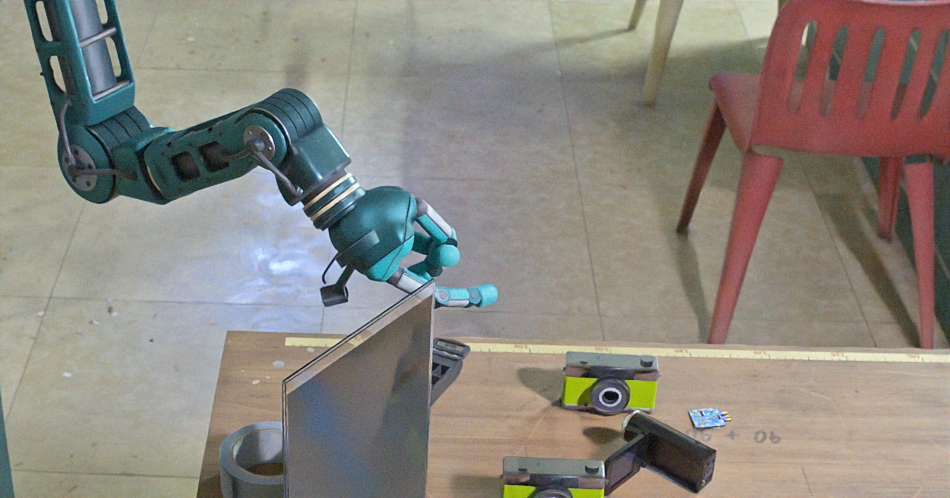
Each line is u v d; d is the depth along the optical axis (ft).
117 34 5.583
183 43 15.443
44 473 9.849
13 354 10.912
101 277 11.809
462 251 12.391
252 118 5.072
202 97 14.453
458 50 15.601
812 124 10.708
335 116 14.252
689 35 16.226
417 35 15.861
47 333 11.151
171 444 10.176
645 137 14.211
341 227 5.118
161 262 12.031
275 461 5.900
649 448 5.972
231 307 11.562
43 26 15.658
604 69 15.400
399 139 13.934
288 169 5.092
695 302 11.937
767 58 10.373
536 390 6.376
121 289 11.685
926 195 11.059
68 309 11.423
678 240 12.703
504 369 6.488
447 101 14.622
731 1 17.086
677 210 13.115
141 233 12.375
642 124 14.429
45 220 12.468
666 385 6.448
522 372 6.477
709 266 12.388
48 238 12.240
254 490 5.578
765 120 10.747
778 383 6.496
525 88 14.942
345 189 5.112
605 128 14.320
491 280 12.056
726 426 6.232
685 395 6.396
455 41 15.782
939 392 6.492
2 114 13.989
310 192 5.110
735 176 13.675
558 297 11.902
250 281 11.871
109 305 11.497
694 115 14.646
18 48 15.191
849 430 6.244
